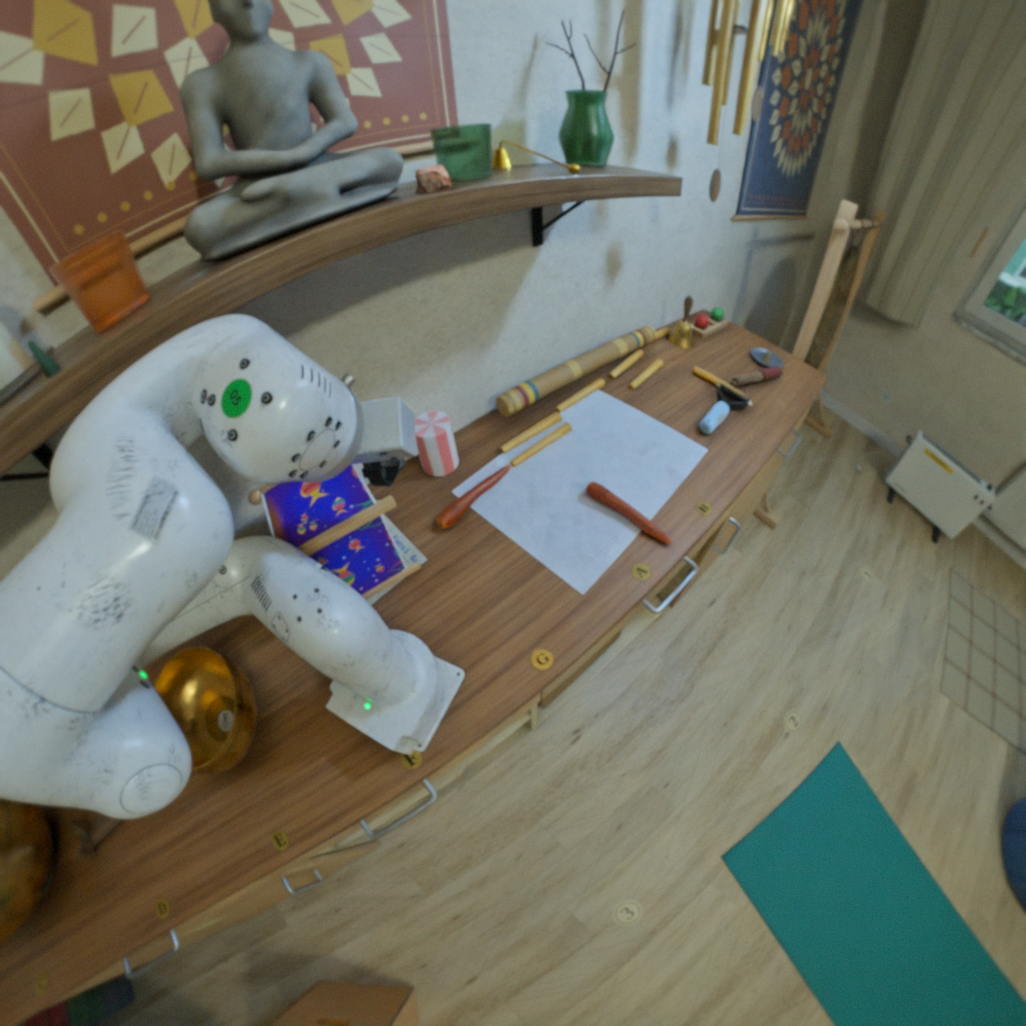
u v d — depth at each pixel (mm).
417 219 300
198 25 154
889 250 1121
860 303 1543
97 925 236
